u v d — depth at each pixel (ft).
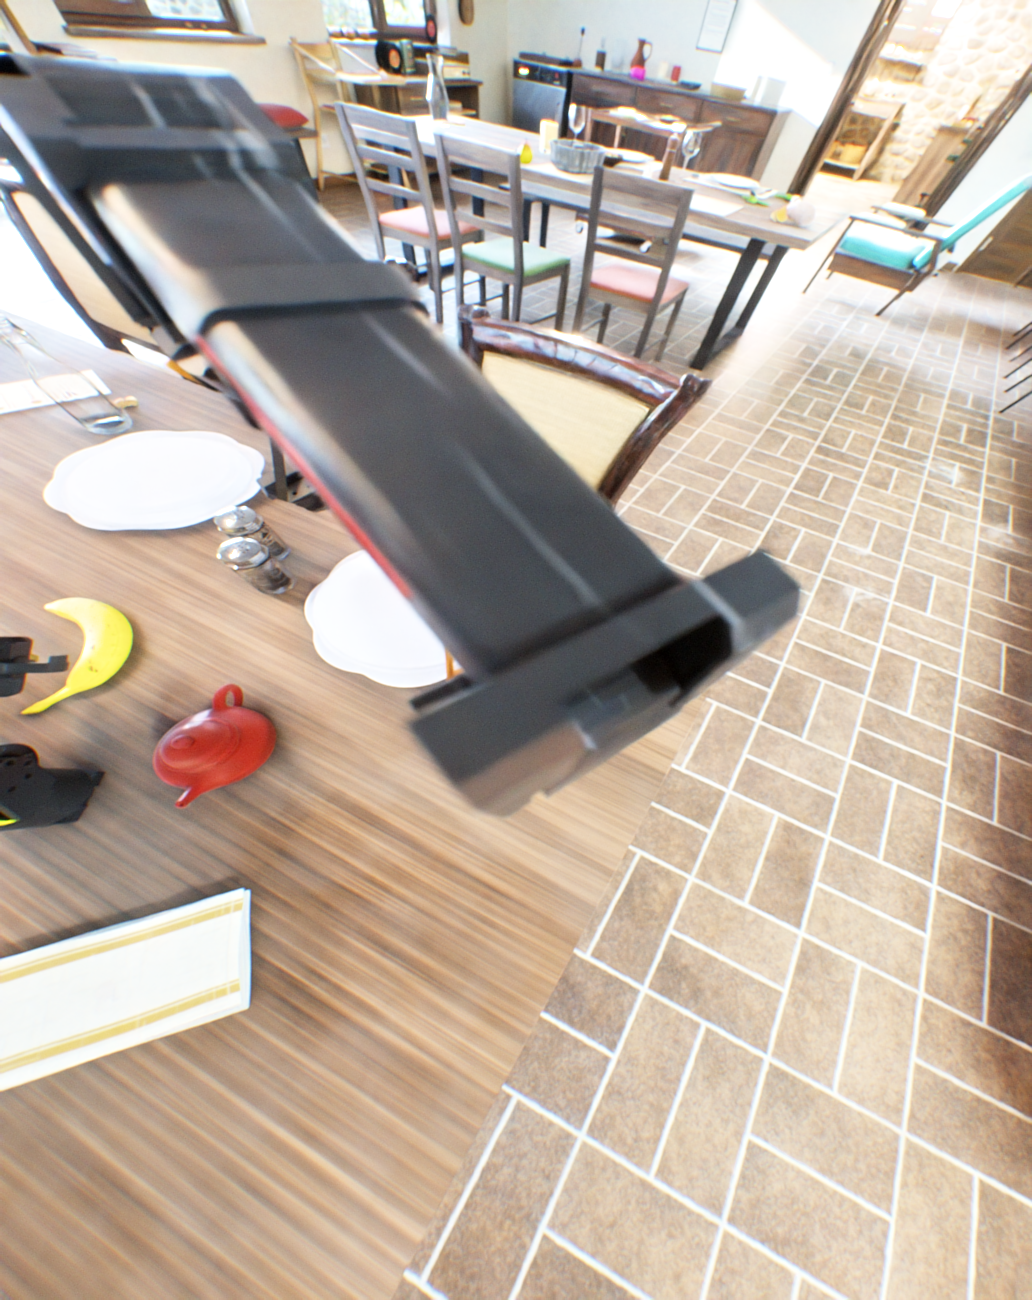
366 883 1.283
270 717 1.530
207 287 0.309
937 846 3.703
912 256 9.984
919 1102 2.784
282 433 0.313
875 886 3.477
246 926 1.190
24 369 2.516
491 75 14.123
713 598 0.292
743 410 7.571
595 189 5.449
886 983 3.122
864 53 11.442
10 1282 0.855
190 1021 1.064
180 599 1.761
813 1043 2.895
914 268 10.362
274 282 0.324
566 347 2.379
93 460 2.033
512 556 0.287
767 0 11.257
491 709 0.231
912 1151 2.656
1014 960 3.284
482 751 0.222
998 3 17.023
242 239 0.349
